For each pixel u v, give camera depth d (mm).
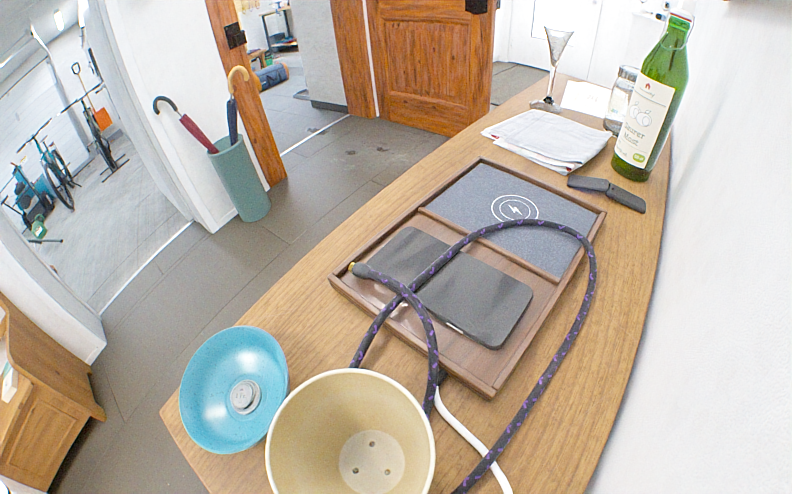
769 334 101
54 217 1941
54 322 742
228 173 1291
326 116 2361
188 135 1140
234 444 194
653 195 409
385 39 1689
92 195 2052
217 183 1420
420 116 2026
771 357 93
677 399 168
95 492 616
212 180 1383
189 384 208
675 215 373
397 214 371
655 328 281
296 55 4217
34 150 1684
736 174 195
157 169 1253
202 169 1300
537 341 272
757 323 114
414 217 353
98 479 658
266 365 243
